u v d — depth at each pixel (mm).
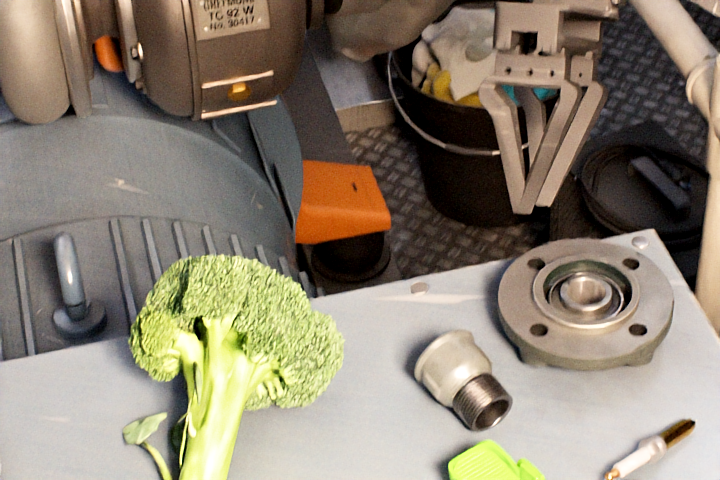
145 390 1032
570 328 1010
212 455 923
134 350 977
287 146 1924
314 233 2070
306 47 2595
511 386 1019
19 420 1016
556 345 1003
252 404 1000
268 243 1637
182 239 1472
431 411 1006
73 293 1305
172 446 976
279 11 1449
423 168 2455
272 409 1014
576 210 2150
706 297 1648
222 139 1721
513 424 994
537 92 2300
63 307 1360
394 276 2162
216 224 1577
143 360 973
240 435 998
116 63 1597
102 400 1027
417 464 973
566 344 1003
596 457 969
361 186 2121
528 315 1025
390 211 2501
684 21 1606
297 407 1014
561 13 823
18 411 1022
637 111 2670
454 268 2392
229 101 1520
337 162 2359
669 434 964
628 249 1068
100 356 1058
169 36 1434
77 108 1506
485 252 2416
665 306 1024
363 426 999
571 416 996
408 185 2548
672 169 2021
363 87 2753
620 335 1006
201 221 1566
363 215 2074
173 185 1593
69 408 1022
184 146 1664
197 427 935
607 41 2833
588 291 1049
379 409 1009
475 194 2402
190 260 975
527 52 848
